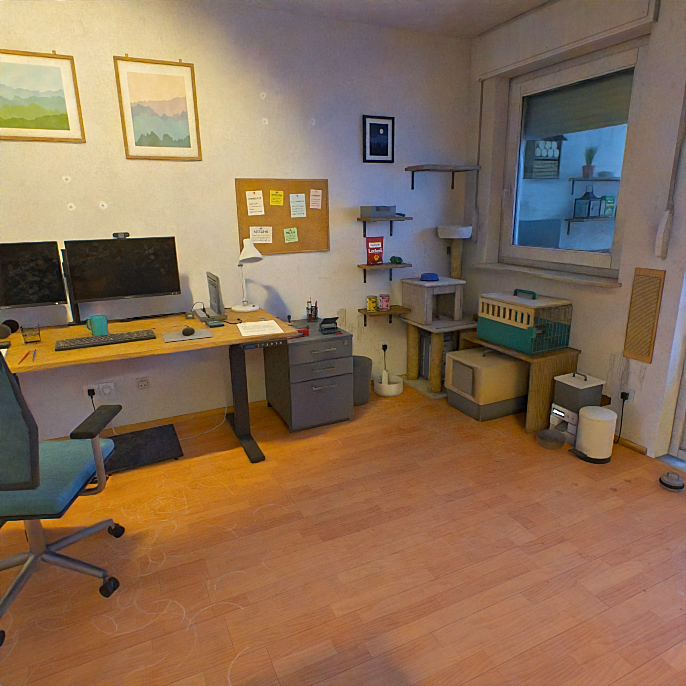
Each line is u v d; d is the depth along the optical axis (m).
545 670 1.487
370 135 3.362
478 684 1.447
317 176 3.285
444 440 2.941
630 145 2.691
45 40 2.507
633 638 1.590
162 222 2.943
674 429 2.693
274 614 1.708
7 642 1.615
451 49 3.486
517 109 3.370
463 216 3.867
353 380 3.394
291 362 2.893
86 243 2.538
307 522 2.201
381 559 1.964
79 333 2.584
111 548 2.054
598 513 2.229
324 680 1.468
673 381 2.605
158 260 2.706
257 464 2.704
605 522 2.166
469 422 3.176
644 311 2.611
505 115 3.480
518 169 3.458
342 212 3.422
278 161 3.152
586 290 2.944
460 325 3.511
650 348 2.616
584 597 1.758
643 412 2.716
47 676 1.495
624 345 2.750
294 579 1.867
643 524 2.148
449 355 3.343
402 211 3.623
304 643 1.593
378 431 3.072
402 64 3.356
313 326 3.239
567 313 3.038
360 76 3.251
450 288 3.556
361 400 3.464
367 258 3.479
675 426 2.686
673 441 2.707
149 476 2.601
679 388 2.646
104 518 2.255
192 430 3.130
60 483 1.668
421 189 3.648
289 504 2.336
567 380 2.832
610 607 1.713
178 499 2.392
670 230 2.455
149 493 2.446
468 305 3.953
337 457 2.764
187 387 3.244
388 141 3.429
